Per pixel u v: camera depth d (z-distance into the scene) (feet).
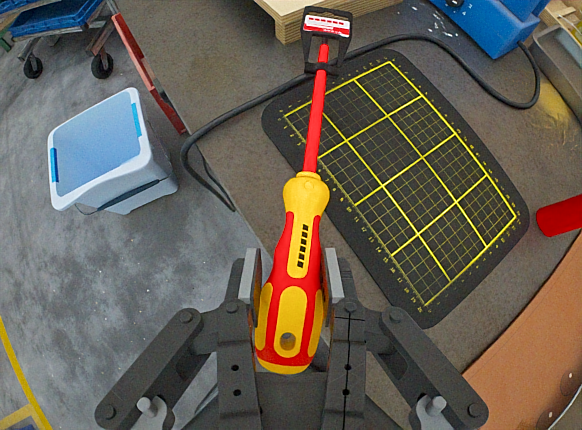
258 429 0.220
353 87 0.836
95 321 2.900
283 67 0.865
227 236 3.134
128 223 3.158
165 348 0.315
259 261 0.484
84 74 3.680
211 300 2.984
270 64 0.868
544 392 0.622
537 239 0.747
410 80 0.848
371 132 0.802
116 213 3.184
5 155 3.392
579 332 0.659
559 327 0.668
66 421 2.579
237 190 0.774
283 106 0.818
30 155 3.377
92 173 2.802
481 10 0.786
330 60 0.848
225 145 0.803
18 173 3.316
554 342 0.658
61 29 2.745
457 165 0.784
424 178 0.773
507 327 0.683
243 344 0.309
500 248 0.730
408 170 0.778
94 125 2.481
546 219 0.710
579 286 0.695
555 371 0.635
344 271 0.459
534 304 0.687
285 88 0.820
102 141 2.748
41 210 3.189
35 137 3.444
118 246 3.098
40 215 3.174
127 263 3.057
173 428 2.652
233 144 0.804
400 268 0.719
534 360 0.649
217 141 0.806
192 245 3.109
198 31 0.908
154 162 2.467
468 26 0.882
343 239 0.747
